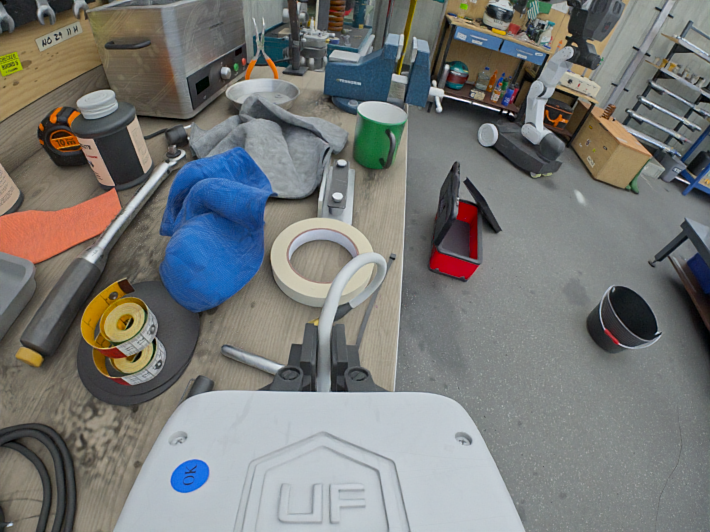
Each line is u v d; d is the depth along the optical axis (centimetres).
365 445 7.7
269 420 8.3
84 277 26.4
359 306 32.3
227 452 7.0
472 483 6.6
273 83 60.7
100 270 28.6
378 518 5.7
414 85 57.9
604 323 129.8
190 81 46.6
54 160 38.0
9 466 16.9
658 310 160.2
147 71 43.3
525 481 95.4
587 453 102.9
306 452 7.3
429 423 8.6
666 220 239.8
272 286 32.4
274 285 32.5
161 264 23.8
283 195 39.9
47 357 23.2
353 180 45.2
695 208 279.1
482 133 251.8
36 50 35.8
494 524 5.6
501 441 104.4
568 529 84.5
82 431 20.3
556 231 192.1
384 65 55.5
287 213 39.6
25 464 17.4
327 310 16.5
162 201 38.2
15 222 30.2
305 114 58.4
